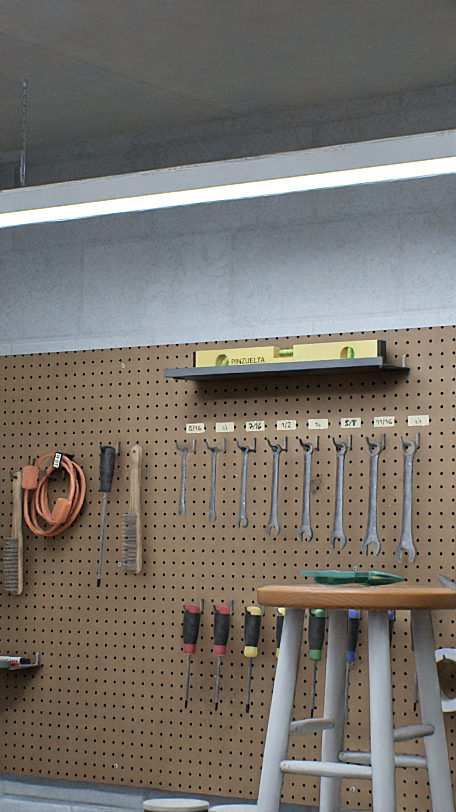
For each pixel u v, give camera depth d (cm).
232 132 396.6
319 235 381.7
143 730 396.2
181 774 389.7
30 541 418.1
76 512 407.5
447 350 360.3
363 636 366.7
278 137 389.2
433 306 365.1
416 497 362.0
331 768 296.1
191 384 395.2
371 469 363.5
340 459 367.9
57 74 362.7
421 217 368.0
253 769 379.4
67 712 408.5
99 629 404.9
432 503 359.9
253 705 380.5
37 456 418.6
